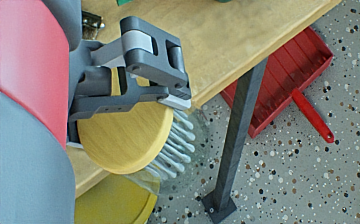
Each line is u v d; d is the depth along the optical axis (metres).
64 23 0.173
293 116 1.619
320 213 1.556
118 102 0.437
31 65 0.154
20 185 0.137
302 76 1.645
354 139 1.606
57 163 0.152
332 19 1.692
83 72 0.403
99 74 0.411
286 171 1.582
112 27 0.792
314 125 1.558
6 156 0.136
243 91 1.001
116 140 0.491
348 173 1.583
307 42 1.669
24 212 0.137
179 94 0.479
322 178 1.579
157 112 0.484
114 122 0.495
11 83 0.146
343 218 1.553
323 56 1.655
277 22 0.798
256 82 0.975
